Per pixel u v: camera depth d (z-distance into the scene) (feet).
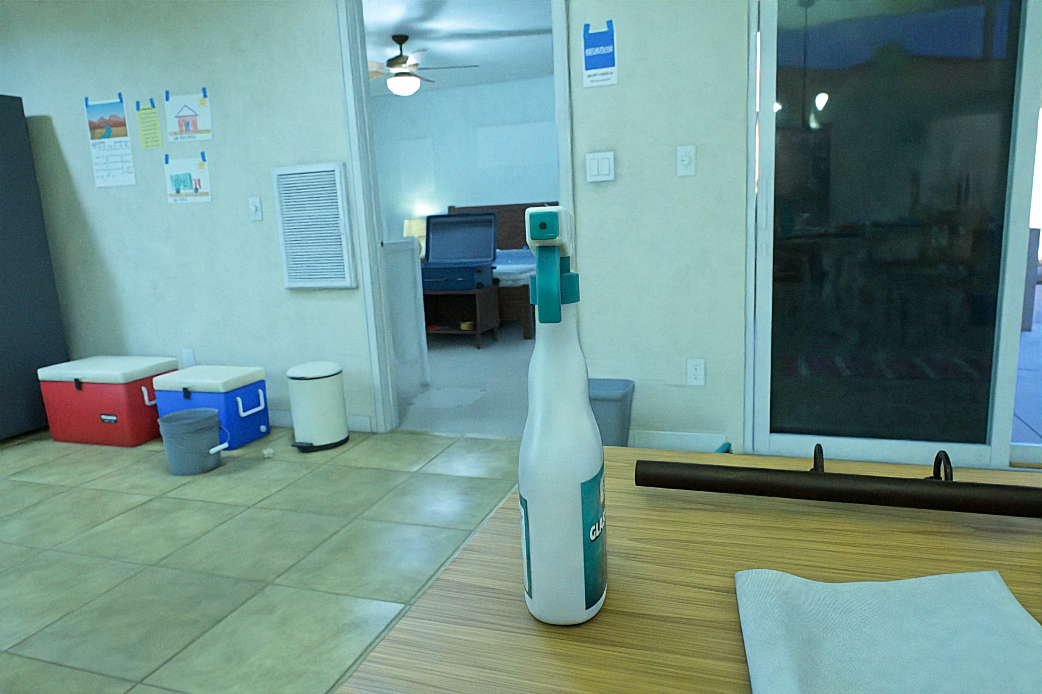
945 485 1.832
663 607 1.533
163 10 11.001
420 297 13.977
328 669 5.300
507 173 25.711
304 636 5.743
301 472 9.583
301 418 10.413
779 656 1.237
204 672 5.340
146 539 7.723
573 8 8.964
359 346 11.050
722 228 8.902
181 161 11.464
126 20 11.269
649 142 8.985
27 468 10.344
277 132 10.763
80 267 12.676
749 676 1.295
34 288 12.052
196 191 11.480
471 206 26.118
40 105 12.222
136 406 11.080
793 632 1.321
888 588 1.499
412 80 18.317
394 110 26.682
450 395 13.362
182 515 8.330
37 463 10.546
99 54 11.582
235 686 5.158
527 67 23.056
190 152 11.373
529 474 1.432
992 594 1.429
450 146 26.229
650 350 9.524
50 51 11.909
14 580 6.942
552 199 25.350
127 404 10.945
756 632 1.324
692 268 9.123
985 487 1.804
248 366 11.861
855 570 1.646
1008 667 1.223
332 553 7.171
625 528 1.924
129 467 10.152
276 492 8.904
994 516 1.884
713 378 9.319
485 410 12.200
